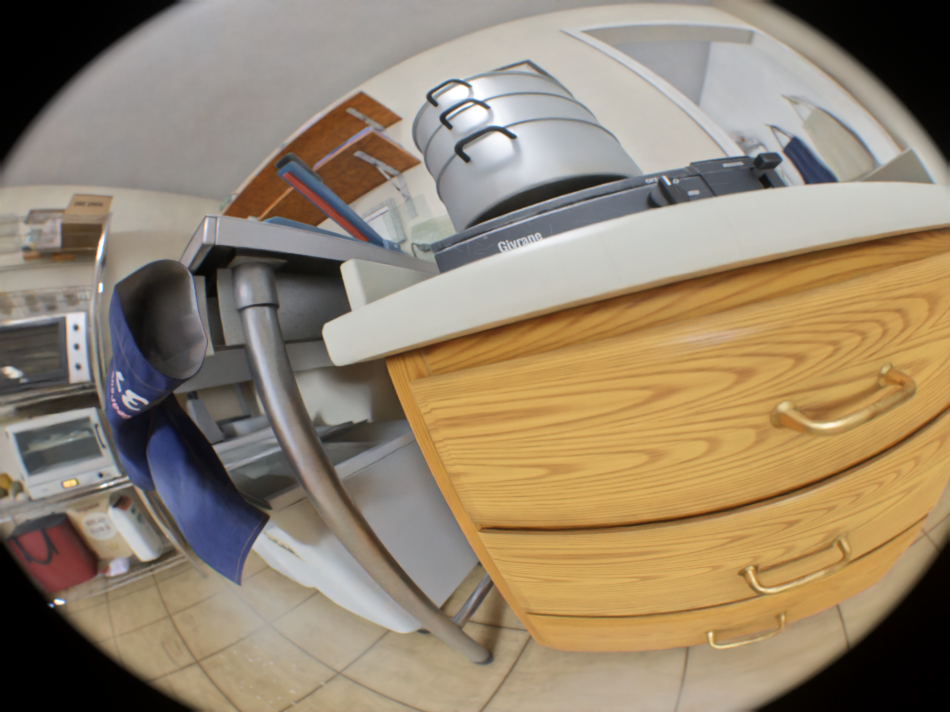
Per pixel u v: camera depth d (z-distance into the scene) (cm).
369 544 23.2
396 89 73.3
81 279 52.8
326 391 105.3
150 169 66.0
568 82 50.2
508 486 17.5
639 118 46.9
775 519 9.9
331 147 79.6
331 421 107.3
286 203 73.6
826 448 8.5
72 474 24.8
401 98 73.2
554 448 15.9
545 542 17.5
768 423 10.6
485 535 19.9
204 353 18.1
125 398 12.5
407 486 46.2
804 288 10.0
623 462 14.4
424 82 68.0
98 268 45.3
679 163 47.1
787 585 5.8
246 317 22.2
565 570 16.7
